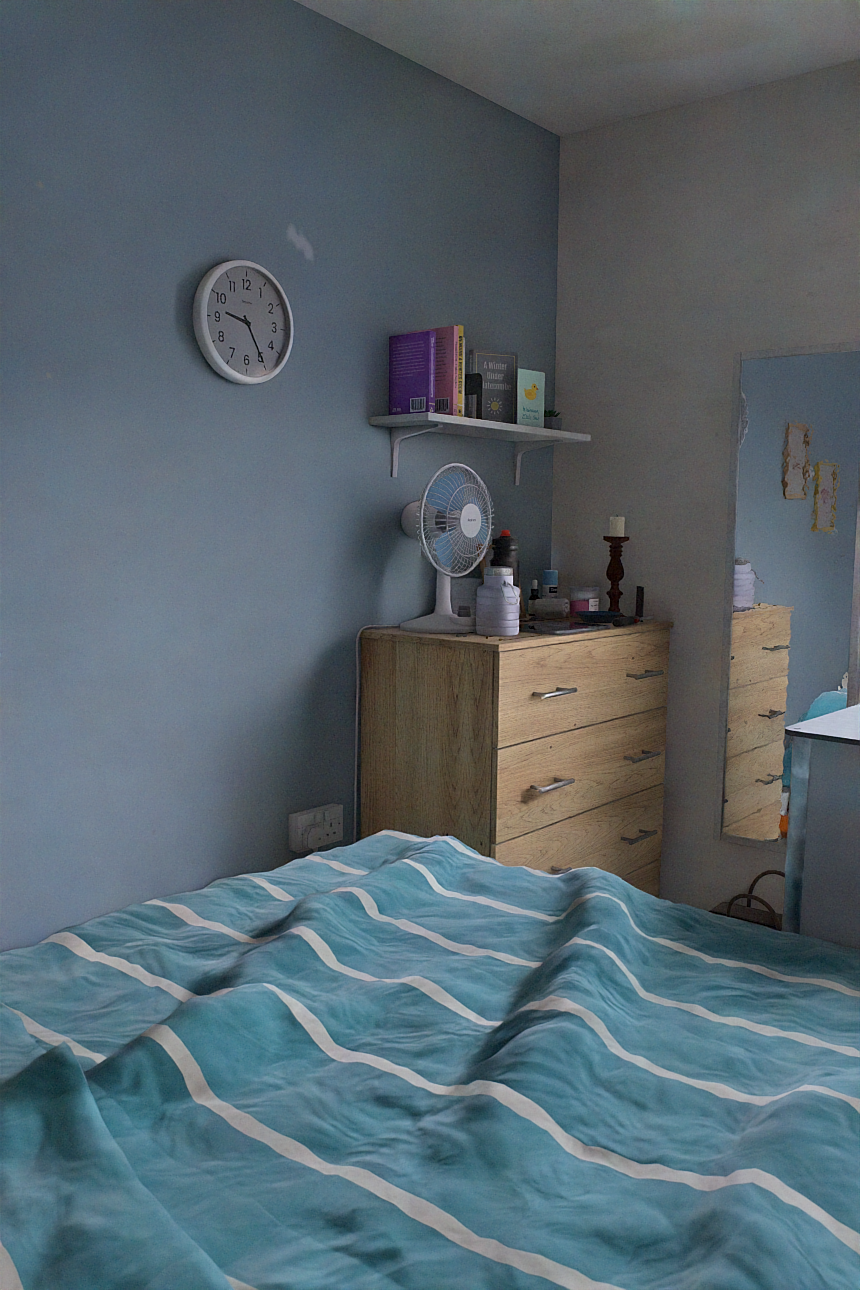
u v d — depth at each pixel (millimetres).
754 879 2818
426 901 1655
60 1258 802
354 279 2460
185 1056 1091
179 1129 1025
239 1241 870
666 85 2667
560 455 3127
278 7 2219
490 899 1685
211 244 2144
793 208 2620
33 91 1825
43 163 1852
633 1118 1063
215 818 2279
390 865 1724
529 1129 1024
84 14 1884
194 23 2064
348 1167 970
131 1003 1295
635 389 2949
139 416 2050
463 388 2574
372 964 1431
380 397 2560
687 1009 1302
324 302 2394
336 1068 1154
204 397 2164
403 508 2656
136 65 1975
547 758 2463
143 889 2150
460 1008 1293
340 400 2459
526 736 2389
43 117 1844
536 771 2432
